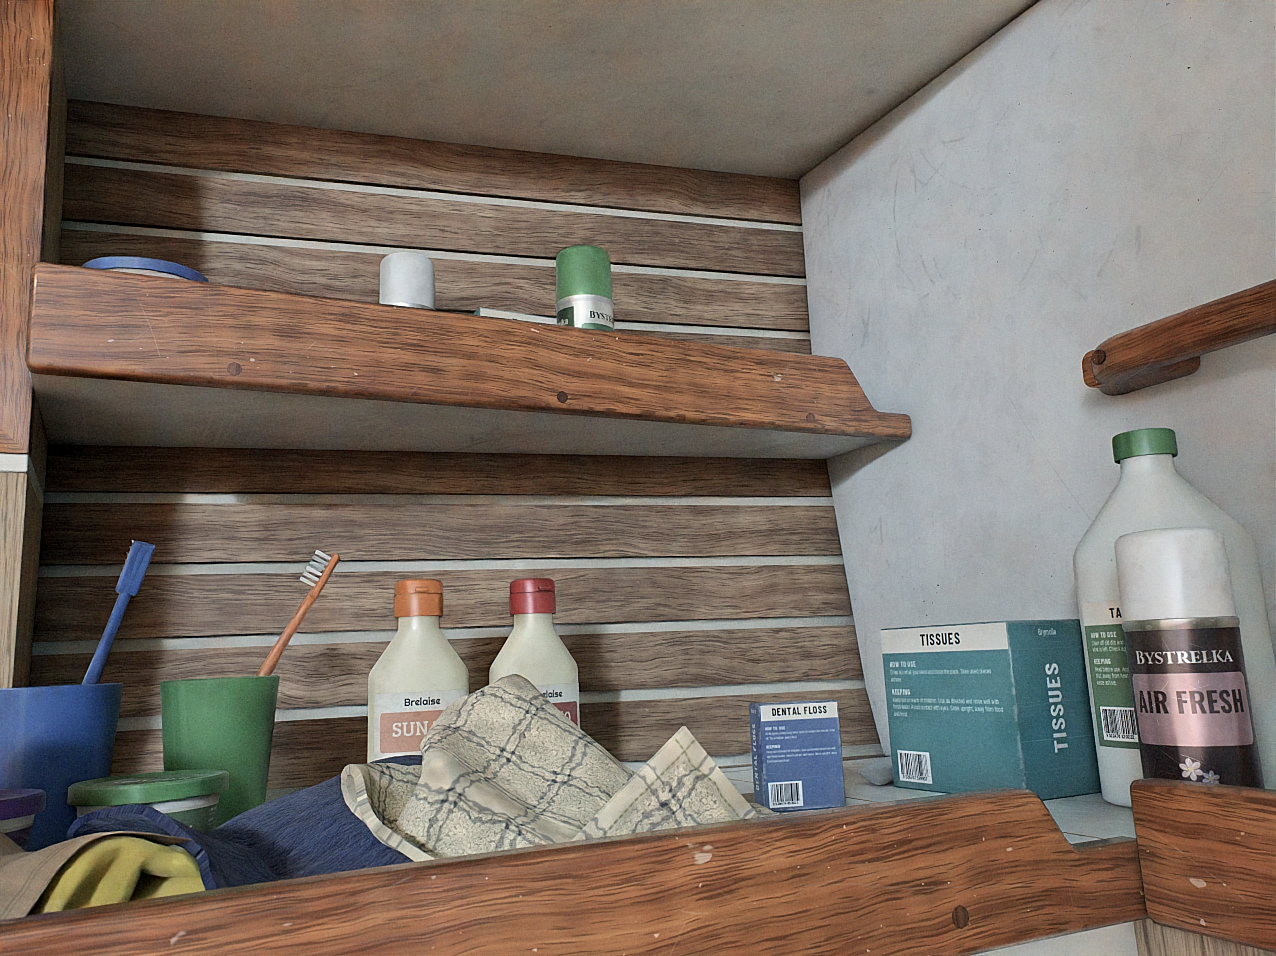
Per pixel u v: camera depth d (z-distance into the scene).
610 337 0.795
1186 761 0.501
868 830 0.408
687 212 1.061
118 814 0.426
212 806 0.548
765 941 0.379
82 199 0.890
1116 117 0.748
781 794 0.598
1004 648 0.643
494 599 0.898
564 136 0.996
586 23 0.824
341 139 0.967
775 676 0.950
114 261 0.707
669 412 0.807
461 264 0.979
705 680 0.929
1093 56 0.769
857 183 1.010
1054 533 0.779
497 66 0.877
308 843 0.456
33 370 0.619
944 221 0.899
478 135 0.988
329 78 0.885
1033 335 0.805
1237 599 0.559
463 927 0.331
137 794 0.515
